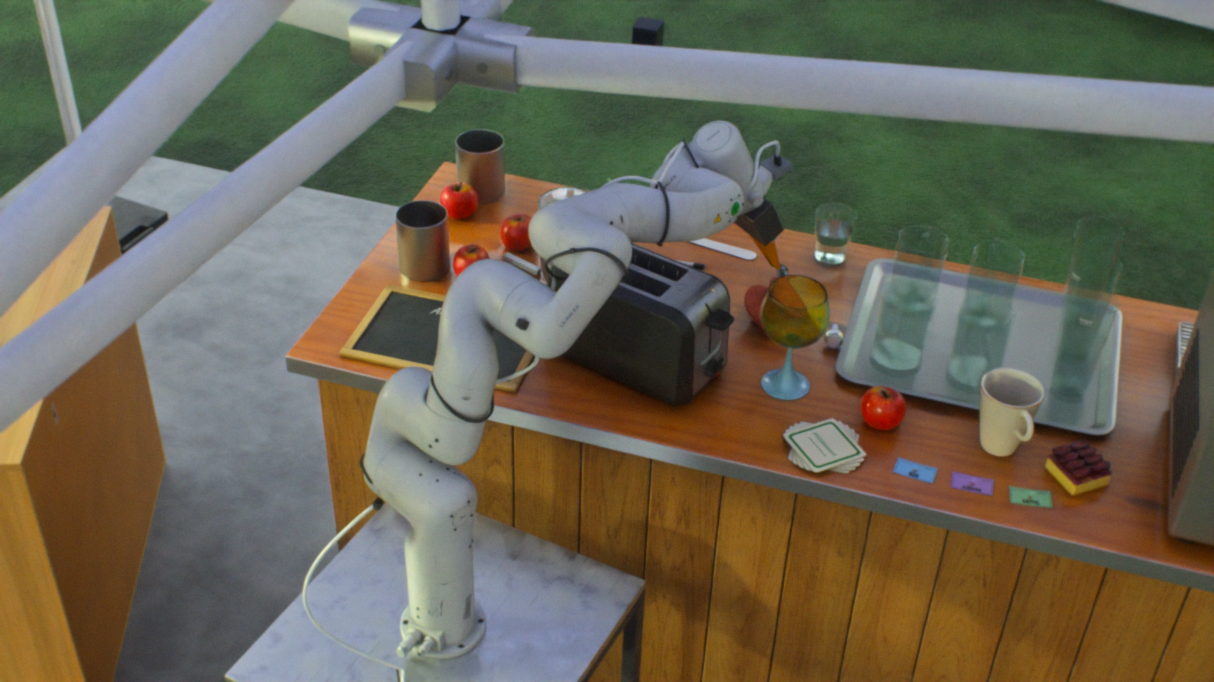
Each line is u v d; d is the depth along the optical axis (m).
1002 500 2.118
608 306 2.218
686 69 1.163
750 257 2.591
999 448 2.177
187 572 3.217
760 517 2.287
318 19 1.267
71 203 0.754
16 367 0.769
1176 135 1.070
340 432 2.475
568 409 2.247
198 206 0.924
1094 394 2.319
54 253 0.749
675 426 2.224
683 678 2.575
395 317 2.409
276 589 3.186
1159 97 1.057
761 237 2.202
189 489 3.425
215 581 3.199
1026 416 2.104
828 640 2.404
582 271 1.835
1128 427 2.258
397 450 1.984
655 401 2.269
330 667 2.076
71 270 2.867
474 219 2.664
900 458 2.181
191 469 3.480
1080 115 1.084
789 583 2.354
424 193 2.729
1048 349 2.409
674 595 2.455
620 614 2.174
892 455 2.188
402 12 1.242
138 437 3.237
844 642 2.396
